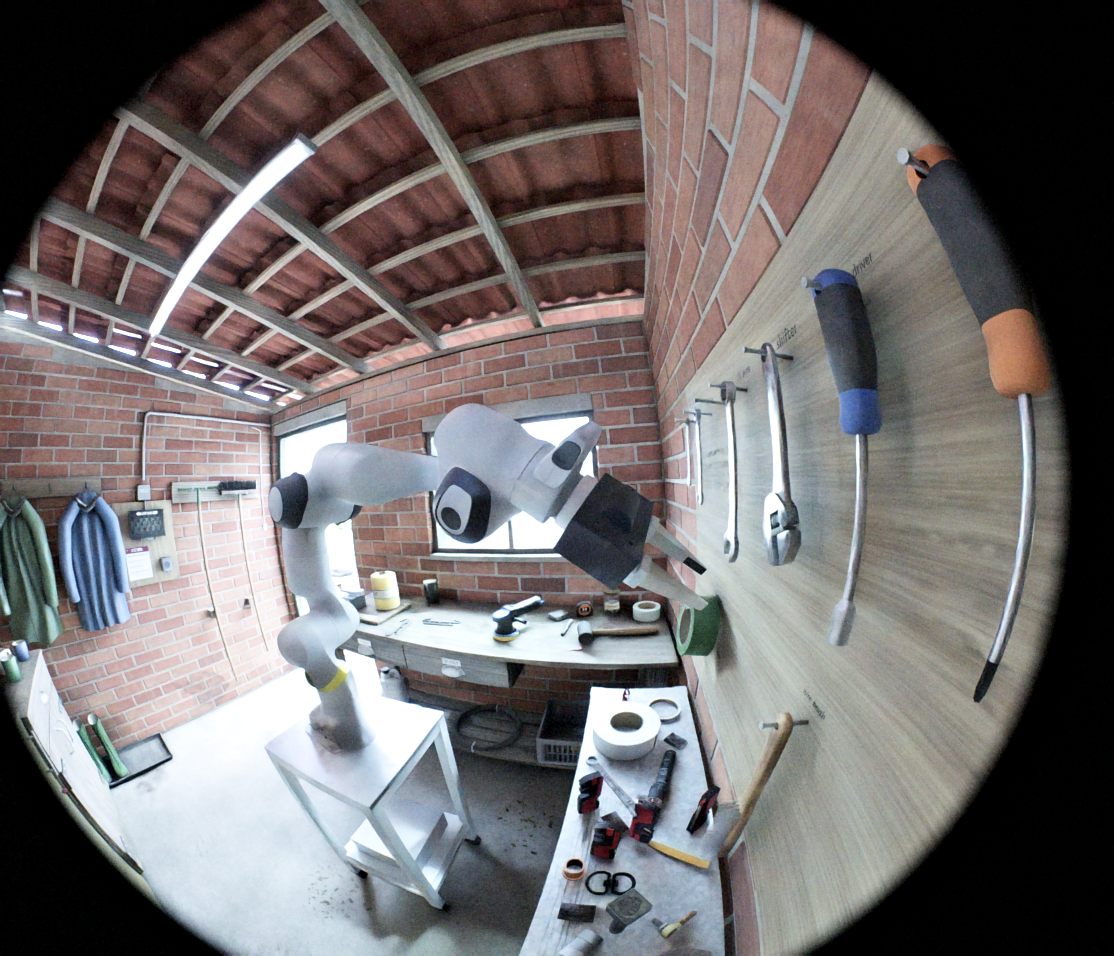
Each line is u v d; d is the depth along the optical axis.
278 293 1.110
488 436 0.352
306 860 0.496
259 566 1.944
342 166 0.580
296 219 0.662
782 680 0.226
